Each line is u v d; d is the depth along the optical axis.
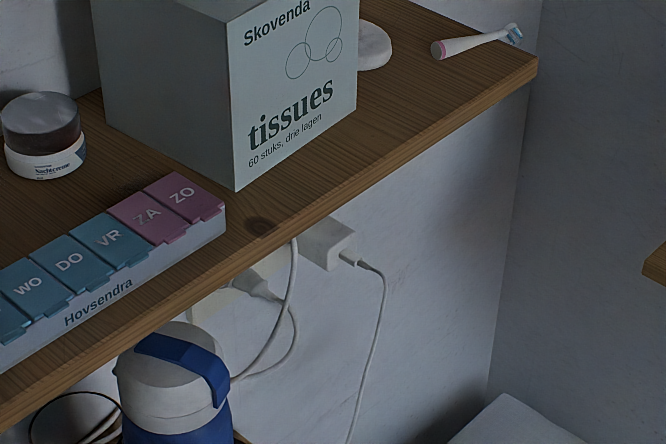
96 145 0.735
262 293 0.956
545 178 1.340
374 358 1.301
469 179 1.279
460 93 0.788
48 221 0.674
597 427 1.483
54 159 0.697
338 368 1.246
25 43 0.726
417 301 1.318
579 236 1.346
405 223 1.213
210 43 0.641
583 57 1.218
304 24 0.682
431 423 1.515
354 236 1.004
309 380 1.209
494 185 1.334
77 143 0.709
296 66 0.694
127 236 0.628
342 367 1.252
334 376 1.247
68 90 0.771
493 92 0.799
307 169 0.718
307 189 0.702
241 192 0.699
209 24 0.634
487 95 0.795
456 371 1.499
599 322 1.389
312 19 0.687
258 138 0.693
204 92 0.668
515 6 1.181
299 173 0.714
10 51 0.719
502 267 1.460
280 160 0.723
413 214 1.217
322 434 1.289
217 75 0.652
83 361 0.593
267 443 1.202
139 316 0.613
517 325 1.499
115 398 0.966
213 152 0.692
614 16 1.166
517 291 1.467
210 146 0.691
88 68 0.776
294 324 0.945
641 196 1.252
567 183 1.319
